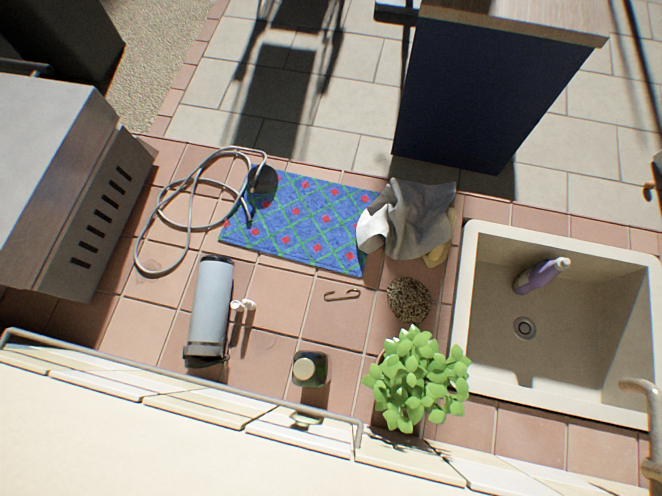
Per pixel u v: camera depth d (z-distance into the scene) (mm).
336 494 320
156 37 2356
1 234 596
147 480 254
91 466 252
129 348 801
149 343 804
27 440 266
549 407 730
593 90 2129
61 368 525
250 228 892
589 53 1119
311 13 2398
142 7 2465
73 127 679
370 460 448
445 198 875
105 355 531
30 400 367
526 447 717
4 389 380
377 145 2017
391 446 554
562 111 2076
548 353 939
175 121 2105
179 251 879
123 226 878
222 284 778
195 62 2260
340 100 2133
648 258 836
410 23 2346
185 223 905
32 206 629
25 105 694
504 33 1134
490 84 1334
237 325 818
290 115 2102
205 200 926
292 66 2235
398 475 434
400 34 2312
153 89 2198
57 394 418
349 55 2256
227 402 600
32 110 689
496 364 933
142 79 2229
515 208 901
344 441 510
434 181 1930
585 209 1856
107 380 527
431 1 1120
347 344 795
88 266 789
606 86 2138
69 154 683
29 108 691
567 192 1894
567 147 1990
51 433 294
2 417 298
